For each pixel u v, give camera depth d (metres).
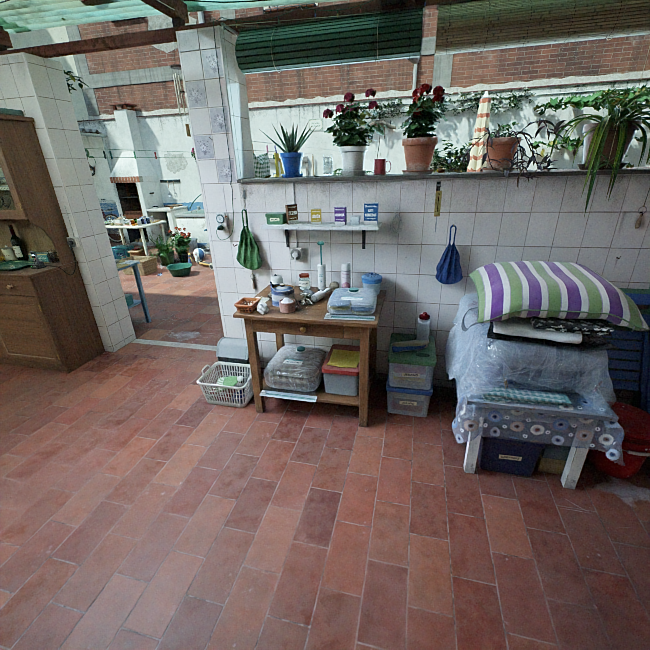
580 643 1.283
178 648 1.307
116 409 2.626
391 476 1.989
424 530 1.693
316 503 1.846
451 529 1.693
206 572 1.549
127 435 2.365
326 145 7.025
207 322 4.045
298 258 2.573
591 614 1.363
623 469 1.893
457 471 2.006
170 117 7.530
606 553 1.569
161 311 4.402
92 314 3.304
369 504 1.831
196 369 3.111
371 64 6.365
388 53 2.034
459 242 2.311
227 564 1.577
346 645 1.299
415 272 2.456
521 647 1.278
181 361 3.247
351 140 2.240
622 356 2.150
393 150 6.781
